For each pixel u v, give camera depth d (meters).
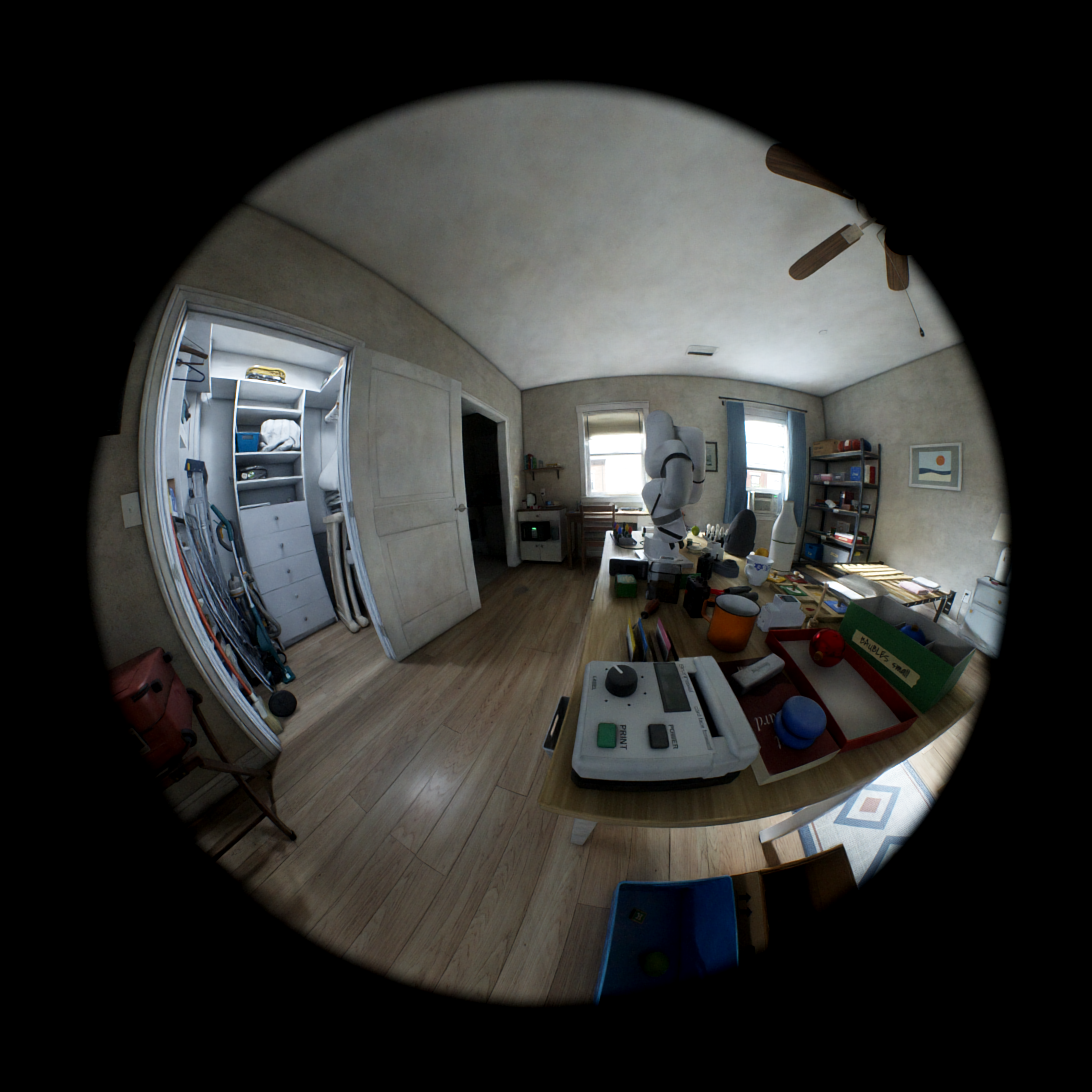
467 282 0.890
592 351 1.949
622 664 0.220
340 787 0.337
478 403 1.976
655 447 0.464
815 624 0.233
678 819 0.084
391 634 1.115
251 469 0.734
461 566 1.693
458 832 0.327
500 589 2.319
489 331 1.518
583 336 1.679
